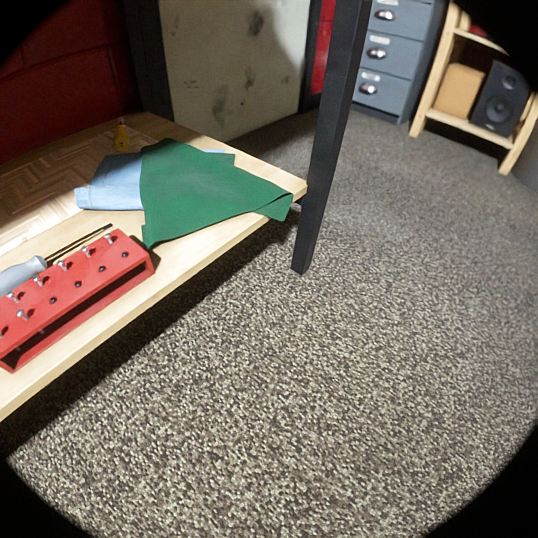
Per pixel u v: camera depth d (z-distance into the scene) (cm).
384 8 104.9
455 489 37.3
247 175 48.9
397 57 114.4
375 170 102.2
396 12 103.1
